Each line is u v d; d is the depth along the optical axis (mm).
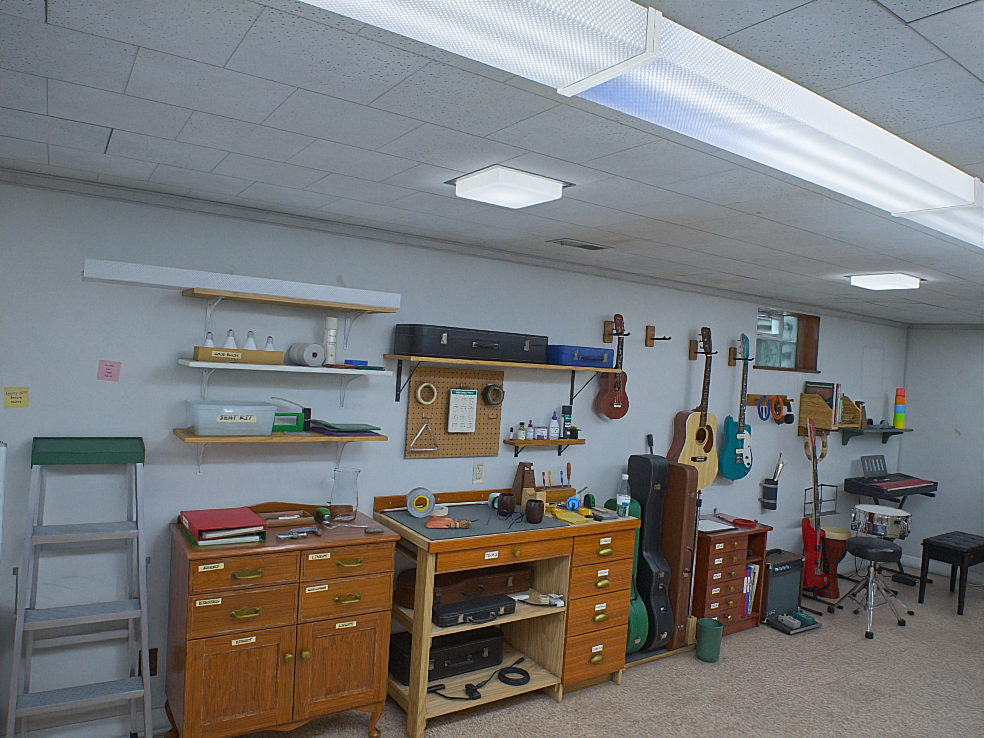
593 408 3896
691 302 4328
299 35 1178
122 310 2546
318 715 2606
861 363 5543
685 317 4301
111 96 1532
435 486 3340
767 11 988
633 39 991
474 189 2055
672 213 2371
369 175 2131
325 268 2986
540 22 941
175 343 2657
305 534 2602
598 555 3230
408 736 2780
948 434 5643
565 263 3699
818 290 4150
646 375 4126
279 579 2487
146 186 2473
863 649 3965
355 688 2681
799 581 4546
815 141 1333
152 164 2144
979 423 5447
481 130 1632
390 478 3203
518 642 3444
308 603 2552
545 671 3220
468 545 2793
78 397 2475
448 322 3343
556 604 3136
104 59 1320
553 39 990
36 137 1893
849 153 1386
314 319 2968
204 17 1126
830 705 3251
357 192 2378
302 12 1093
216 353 2574
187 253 2667
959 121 1334
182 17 1129
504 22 948
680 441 4209
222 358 2588
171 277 2421
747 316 4657
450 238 3212
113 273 2316
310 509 2956
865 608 4363
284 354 2901
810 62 1141
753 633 4146
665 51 1029
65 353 2446
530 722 2965
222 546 2412
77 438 2464
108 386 2530
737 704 3227
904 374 5979
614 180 1997
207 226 2705
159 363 2627
